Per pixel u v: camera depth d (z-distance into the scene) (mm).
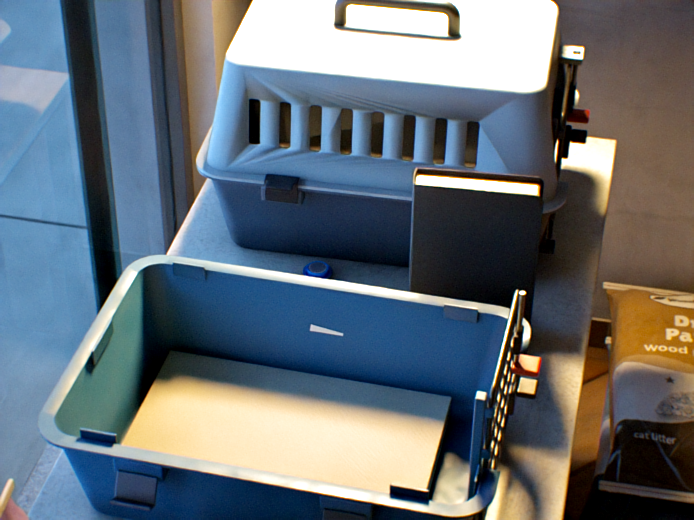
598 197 2137
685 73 2579
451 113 1842
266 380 1769
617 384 2535
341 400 1742
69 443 1534
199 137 2518
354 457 1667
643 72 2596
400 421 1714
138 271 1768
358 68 1853
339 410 1728
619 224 2790
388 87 1842
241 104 1888
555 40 1942
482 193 1732
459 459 1705
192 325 1811
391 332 1749
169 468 1537
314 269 1975
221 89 1899
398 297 1730
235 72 1872
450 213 1757
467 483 1674
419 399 1744
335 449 1677
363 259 2002
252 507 1552
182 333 1820
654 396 2474
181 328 1817
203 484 1543
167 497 1577
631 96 2628
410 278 1824
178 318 1811
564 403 1788
